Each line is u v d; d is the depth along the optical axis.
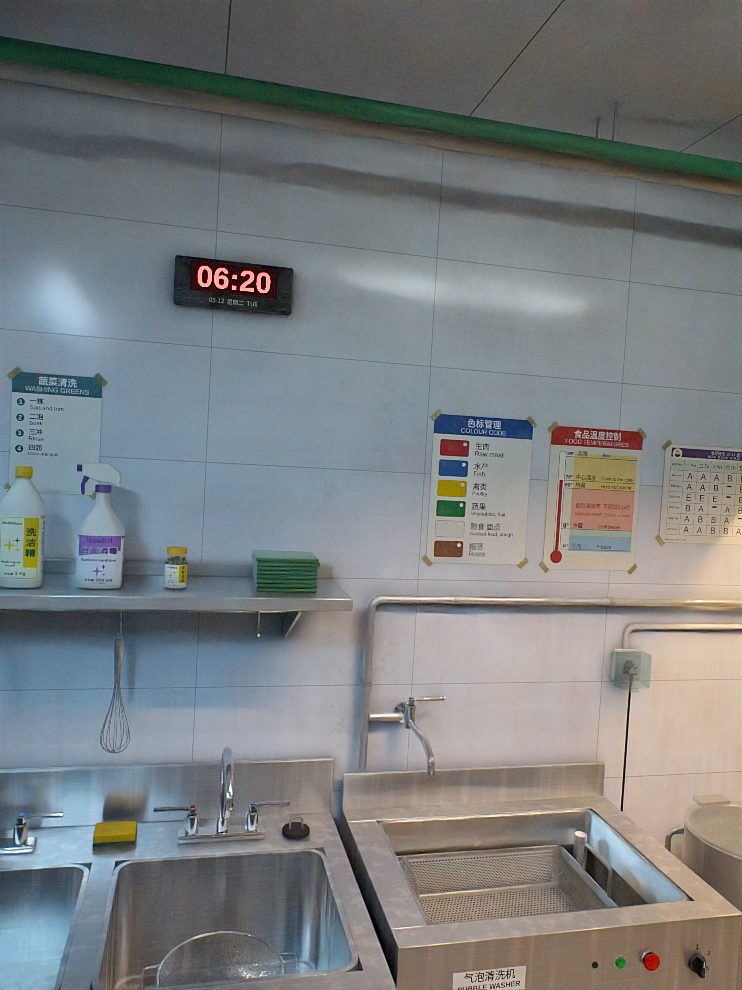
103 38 1.600
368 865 1.781
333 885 1.709
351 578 2.064
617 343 2.210
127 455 1.911
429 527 2.105
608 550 2.238
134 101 1.869
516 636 2.187
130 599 1.642
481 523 2.141
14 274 1.828
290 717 2.046
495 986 1.540
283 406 1.995
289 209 1.971
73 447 1.879
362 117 1.619
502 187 2.102
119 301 1.887
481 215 2.093
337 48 1.588
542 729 2.222
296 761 2.034
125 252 1.884
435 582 2.120
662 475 2.268
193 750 1.990
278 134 1.954
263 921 1.840
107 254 1.874
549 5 1.402
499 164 2.096
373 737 2.103
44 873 1.715
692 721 2.340
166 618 1.956
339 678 2.071
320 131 1.978
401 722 2.113
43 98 1.822
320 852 1.849
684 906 1.683
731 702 2.369
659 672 2.303
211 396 1.951
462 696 2.158
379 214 2.026
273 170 1.956
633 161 1.769
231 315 1.952
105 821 1.927
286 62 1.656
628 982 1.613
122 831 1.840
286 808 2.035
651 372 2.241
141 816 1.947
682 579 2.304
